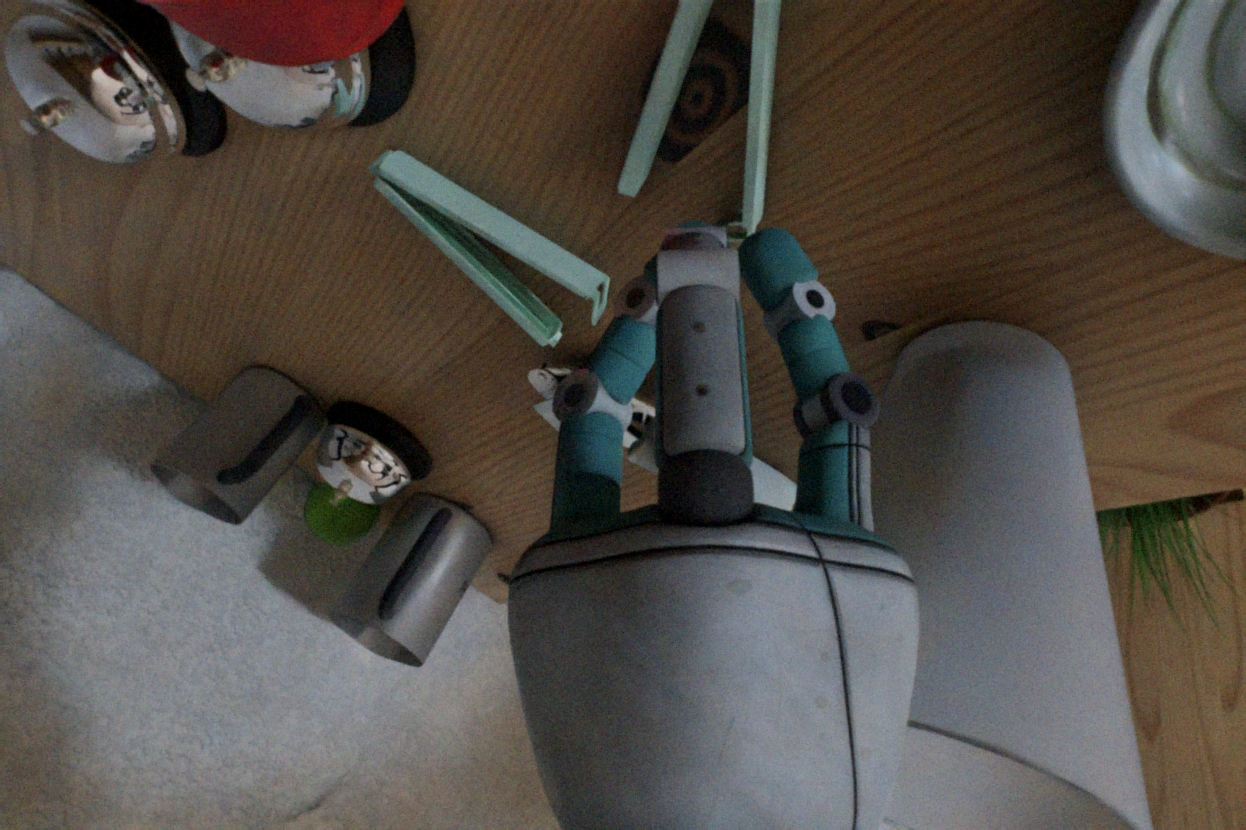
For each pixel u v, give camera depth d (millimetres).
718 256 125
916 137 200
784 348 176
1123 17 162
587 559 108
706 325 117
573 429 163
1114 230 198
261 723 561
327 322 408
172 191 369
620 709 98
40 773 476
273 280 397
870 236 229
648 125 214
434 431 461
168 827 508
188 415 593
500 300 306
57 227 452
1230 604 1160
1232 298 199
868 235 229
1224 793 1012
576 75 227
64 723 491
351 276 363
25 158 402
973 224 212
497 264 309
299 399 450
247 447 455
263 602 586
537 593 112
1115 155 162
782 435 323
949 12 174
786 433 321
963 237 217
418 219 287
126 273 463
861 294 248
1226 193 168
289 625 593
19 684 483
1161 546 1052
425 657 505
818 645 98
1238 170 166
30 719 481
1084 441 258
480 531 543
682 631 96
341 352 429
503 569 610
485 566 622
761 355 290
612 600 102
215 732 541
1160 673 1171
